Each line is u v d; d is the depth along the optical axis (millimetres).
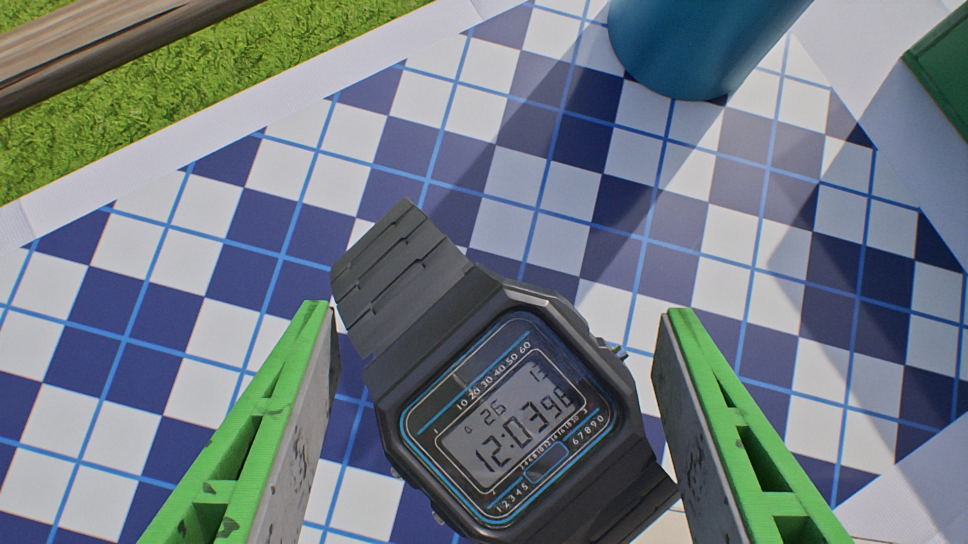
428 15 335
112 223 298
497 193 315
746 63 305
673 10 282
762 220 322
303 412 100
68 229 296
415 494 282
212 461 88
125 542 269
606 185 320
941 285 322
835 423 302
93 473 274
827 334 312
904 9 358
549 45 335
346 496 279
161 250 297
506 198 315
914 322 316
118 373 284
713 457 91
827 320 313
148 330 289
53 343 284
